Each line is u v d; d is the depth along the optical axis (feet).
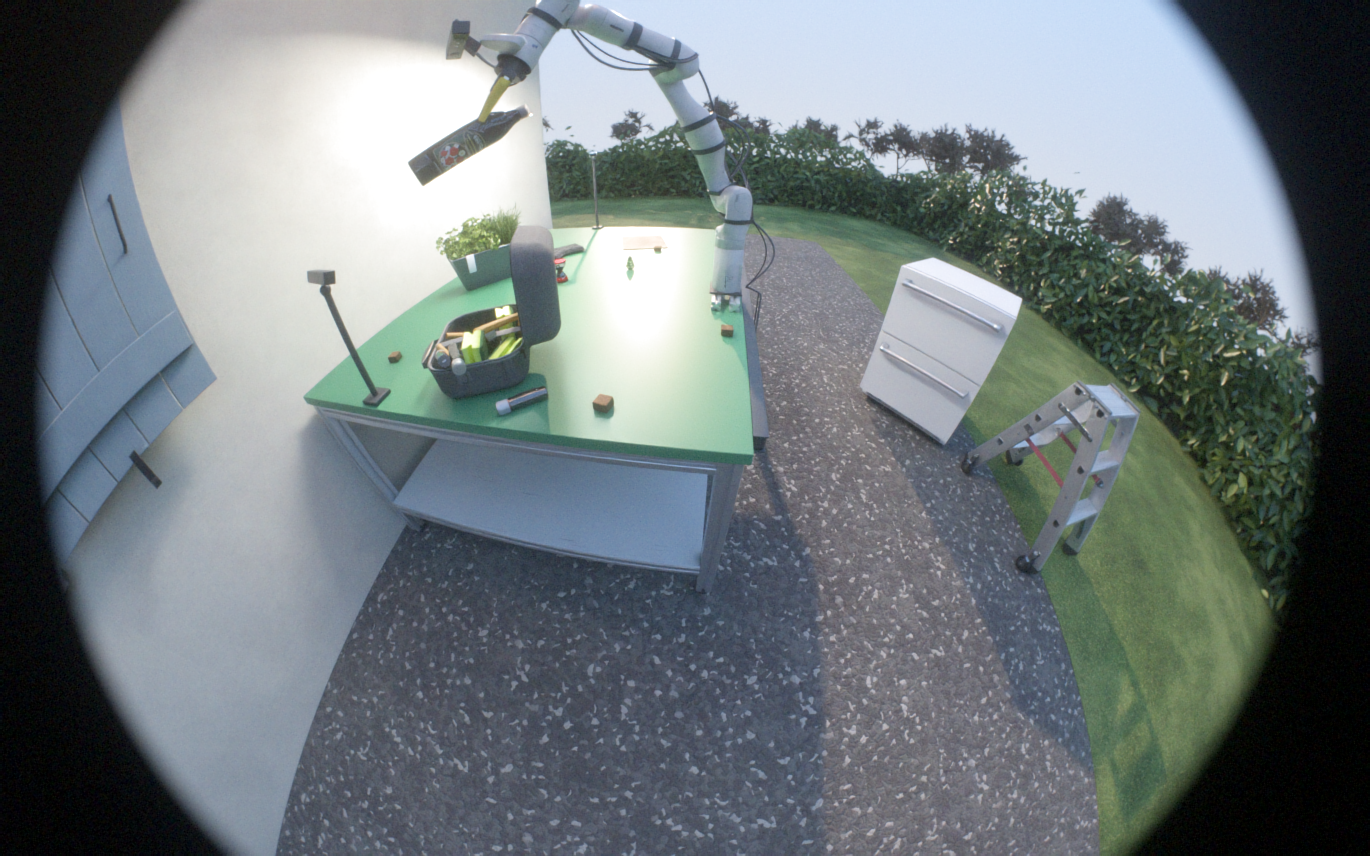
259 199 1.420
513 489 3.714
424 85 2.787
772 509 4.491
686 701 2.677
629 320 3.200
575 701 2.612
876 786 1.789
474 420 2.111
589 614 3.360
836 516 4.371
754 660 2.996
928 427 5.216
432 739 2.006
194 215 0.849
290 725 1.324
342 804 1.050
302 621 2.011
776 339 8.045
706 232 6.223
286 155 1.511
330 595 2.484
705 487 3.843
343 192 2.343
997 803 1.189
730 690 2.758
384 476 3.269
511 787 1.822
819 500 4.586
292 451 2.234
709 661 3.003
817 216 24.595
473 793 1.682
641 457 2.122
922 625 3.071
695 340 2.925
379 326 3.353
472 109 3.873
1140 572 2.557
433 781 1.660
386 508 3.594
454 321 2.641
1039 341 9.629
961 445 5.362
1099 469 2.563
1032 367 7.897
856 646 3.009
